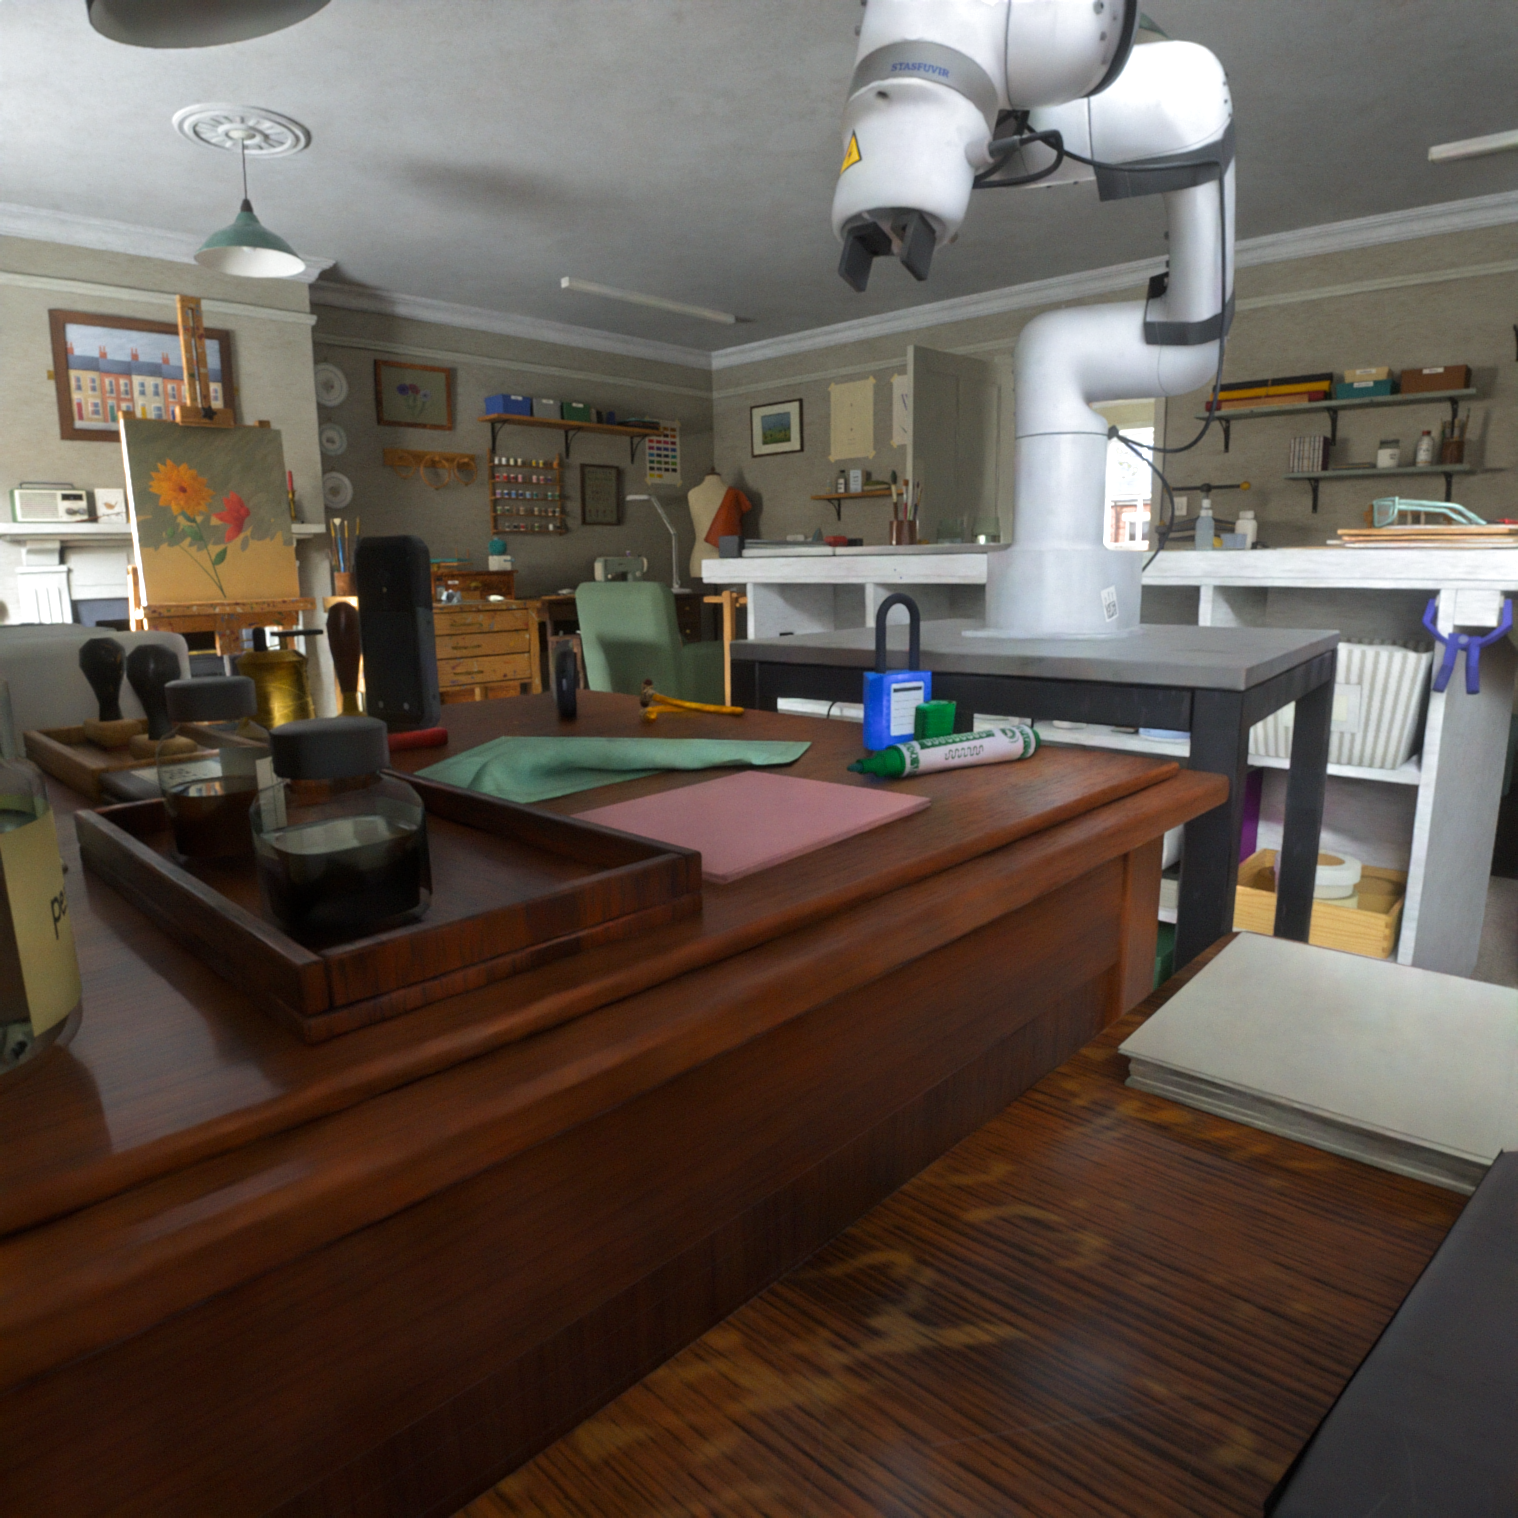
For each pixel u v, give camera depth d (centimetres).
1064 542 84.8
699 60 281.1
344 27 255.8
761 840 37.5
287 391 458.3
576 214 406.9
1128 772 51.1
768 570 226.7
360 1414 23.0
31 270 378.3
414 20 254.2
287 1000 22.6
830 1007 34.6
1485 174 353.5
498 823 37.5
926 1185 30.0
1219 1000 39.2
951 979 40.4
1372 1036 35.7
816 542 263.0
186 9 57.1
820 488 644.4
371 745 27.2
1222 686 62.3
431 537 558.5
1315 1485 7.7
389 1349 23.4
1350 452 433.2
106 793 45.9
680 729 66.7
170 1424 19.7
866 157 47.5
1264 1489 19.3
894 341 588.6
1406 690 141.1
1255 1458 20.1
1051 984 47.4
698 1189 30.8
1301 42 266.1
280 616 341.4
